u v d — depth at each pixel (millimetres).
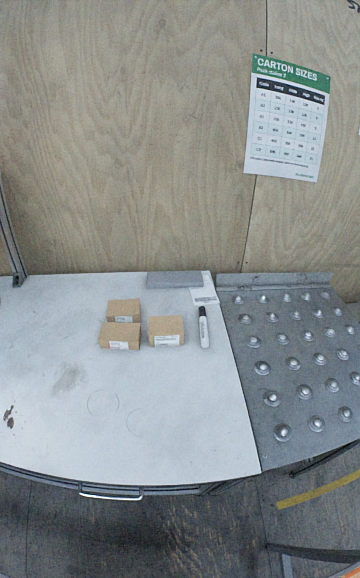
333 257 978
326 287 856
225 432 412
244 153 706
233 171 742
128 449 377
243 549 620
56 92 527
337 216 855
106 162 693
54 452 348
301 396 494
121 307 650
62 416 416
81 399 455
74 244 855
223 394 484
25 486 789
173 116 624
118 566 526
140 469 347
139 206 795
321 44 443
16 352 533
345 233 904
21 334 585
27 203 735
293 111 611
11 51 388
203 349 586
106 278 816
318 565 438
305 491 841
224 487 624
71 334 604
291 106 601
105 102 575
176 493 753
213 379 516
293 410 469
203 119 635
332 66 492
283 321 707
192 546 652
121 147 669
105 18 392
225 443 393
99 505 802
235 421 431
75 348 567
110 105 583
